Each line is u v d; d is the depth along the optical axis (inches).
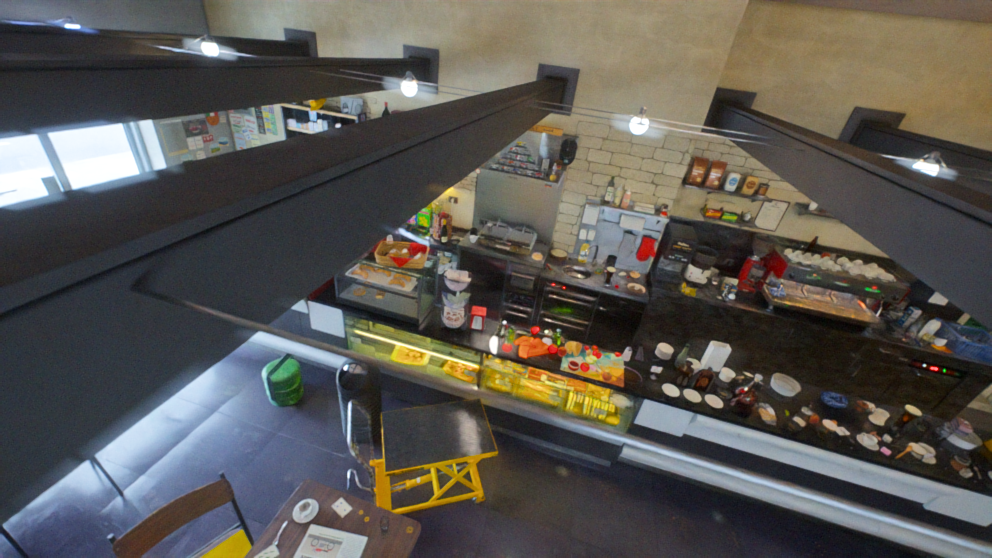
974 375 142.50
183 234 18.23
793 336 154.01
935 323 144.39
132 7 146.39
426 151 42.96
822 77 134.57
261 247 23.57
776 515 120.16
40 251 14.68
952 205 42.87
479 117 56.50
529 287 169.32
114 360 17.08
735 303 156.03
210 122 185.33
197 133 180.90
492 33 145.16
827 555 111.63
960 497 96.63
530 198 171.10
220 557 79.72
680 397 107.35
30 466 15.06
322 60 99.95
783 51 134.13
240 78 79.78
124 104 61.77
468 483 107.19
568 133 154.40
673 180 151.53
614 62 139.03
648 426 113.18
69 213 17.40
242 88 80.74
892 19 123.38
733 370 119.78
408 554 73.81
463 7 143.73
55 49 92.58
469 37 147.88
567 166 160.52
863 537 117.04
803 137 78.09
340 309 124.94
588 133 152.19
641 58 136.31
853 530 116.82
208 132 185.83
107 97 59.47
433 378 14.51
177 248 18.61
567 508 114.62
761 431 101.62
